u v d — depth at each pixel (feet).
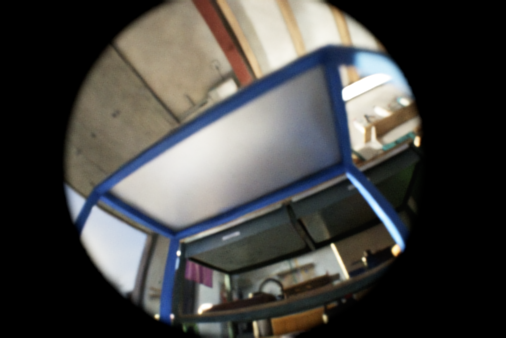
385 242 2.751
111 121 6.283
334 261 14.298
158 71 5.802
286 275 15.497
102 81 5.226
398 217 1.282
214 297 12.774
